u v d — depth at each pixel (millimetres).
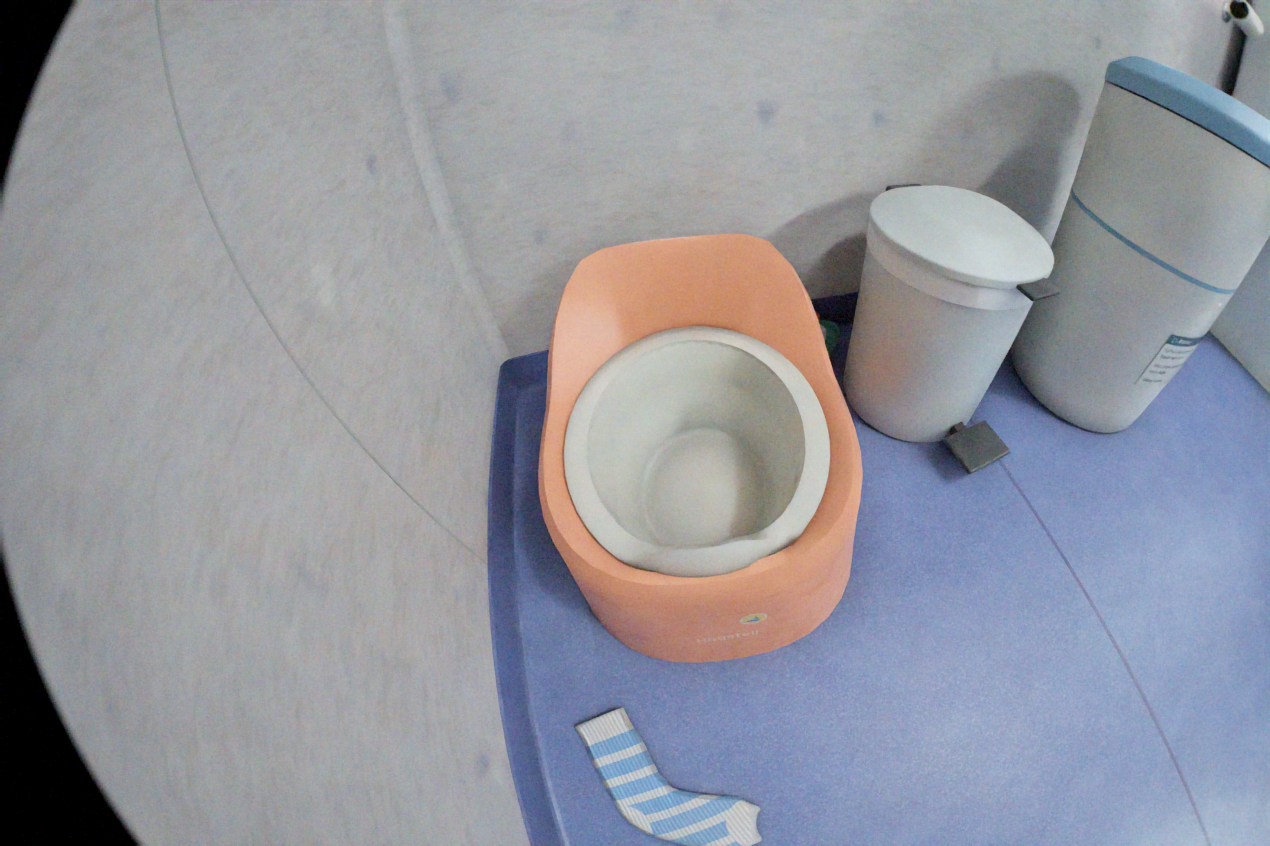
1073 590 394
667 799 251
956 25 392
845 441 337
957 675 341
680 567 253
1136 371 456
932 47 408
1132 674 315
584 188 413
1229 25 417
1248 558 386
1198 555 404
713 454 450
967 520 460
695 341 415
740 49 363
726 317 424
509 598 351
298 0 96
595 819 232
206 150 69
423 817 107
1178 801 194
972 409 514
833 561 302
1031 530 449
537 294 476
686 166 436
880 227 398
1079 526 450
